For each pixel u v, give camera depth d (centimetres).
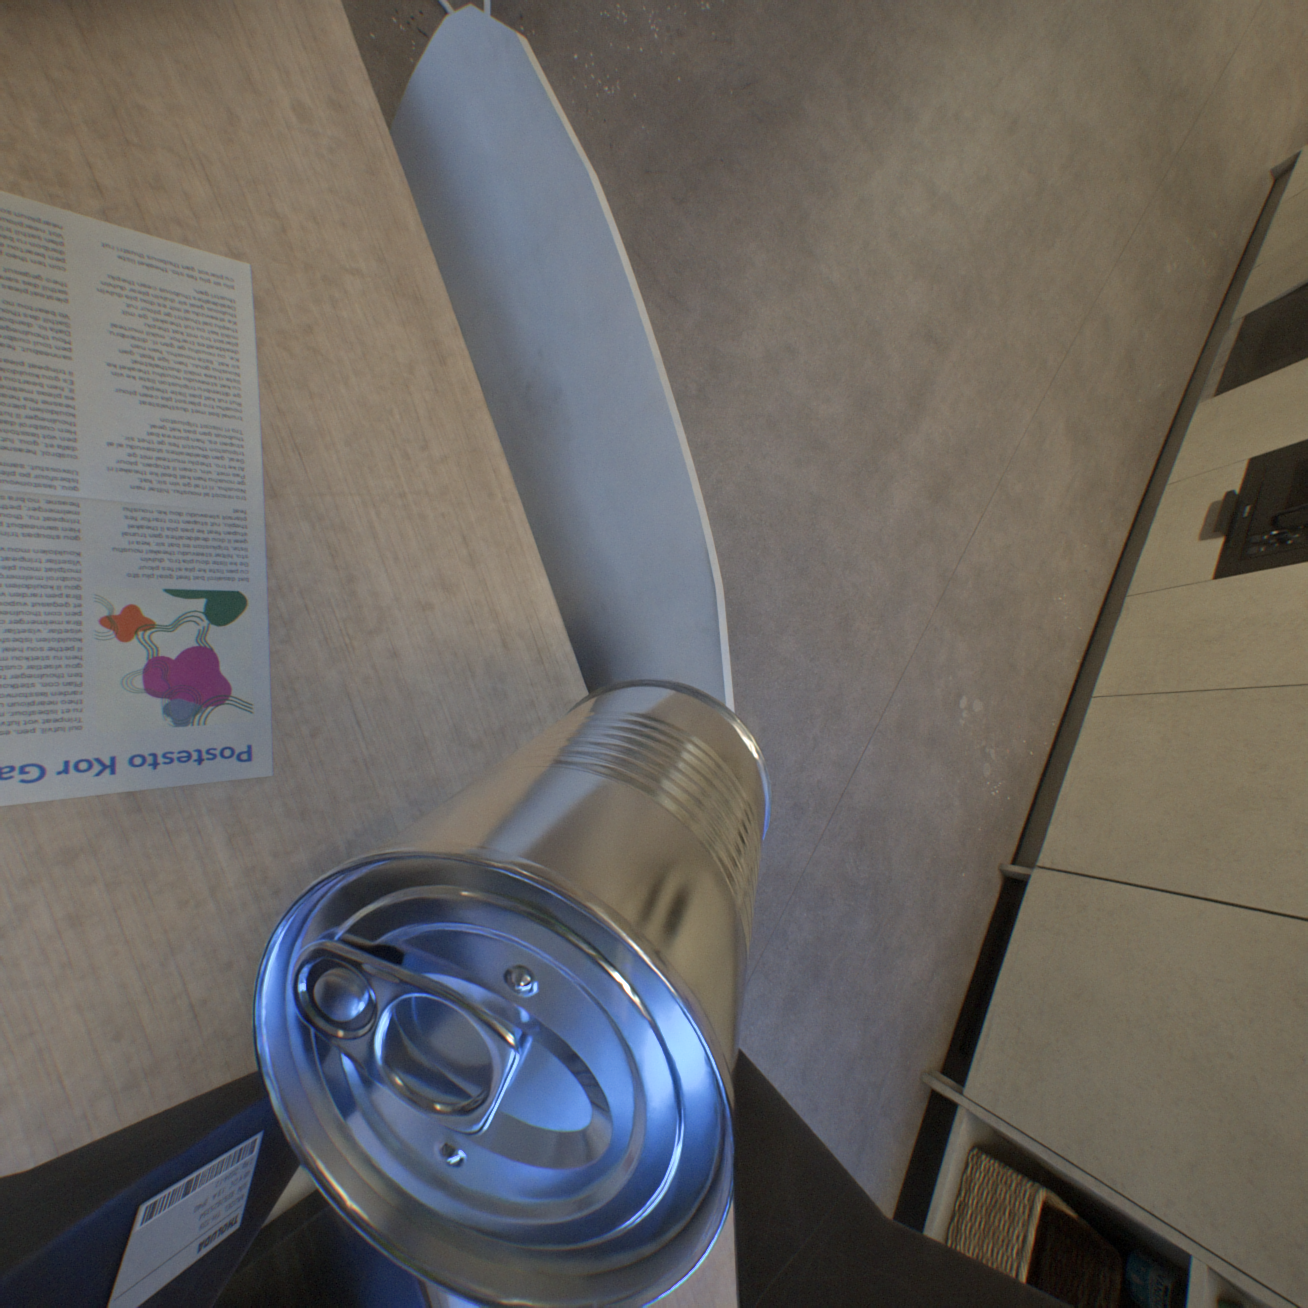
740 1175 7.1
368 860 7.7
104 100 25.0
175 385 24.6
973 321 189.7
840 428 154.6
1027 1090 123.9
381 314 28.9
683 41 143.8
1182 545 191.1
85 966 21.4
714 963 8.4
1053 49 231.4
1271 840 123.5
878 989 137.5
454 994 8.1
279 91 28.1
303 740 25.2
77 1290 6.7
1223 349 247.9
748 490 137.2
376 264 29.1
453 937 8.1
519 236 33.1
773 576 137.6
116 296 24.2
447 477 29.4
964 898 155.2
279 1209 22.5
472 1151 8.9
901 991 140.8
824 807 136.4
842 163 167.4
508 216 33.1
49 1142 20.7
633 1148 8.1
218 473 24.9
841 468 152.9
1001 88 211.6
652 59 138.7
